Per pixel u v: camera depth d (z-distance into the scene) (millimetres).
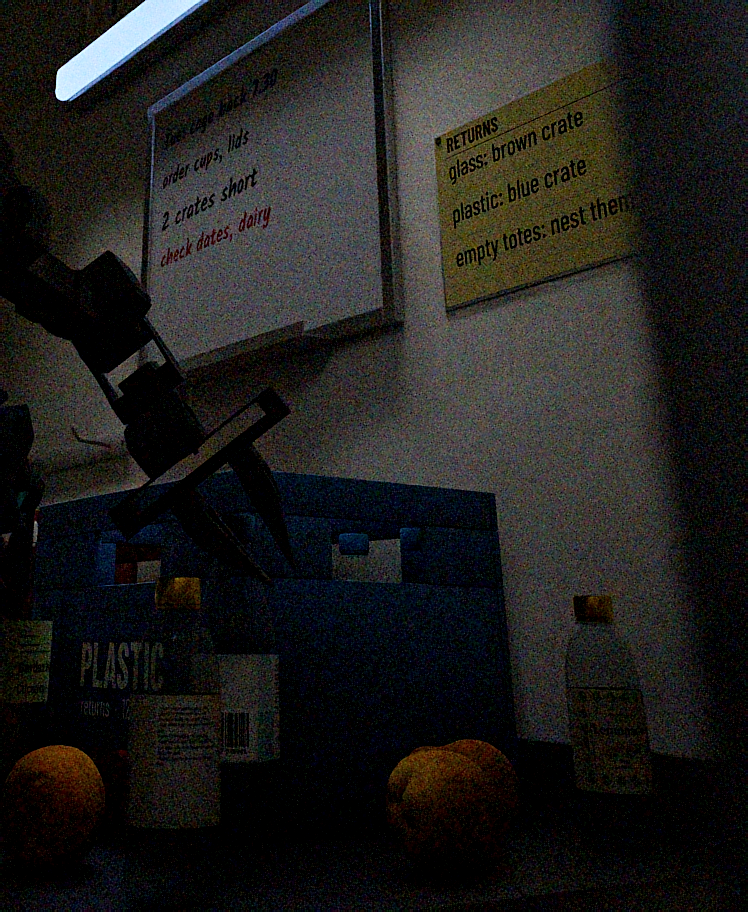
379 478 1407
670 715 1045
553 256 1256
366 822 989
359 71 1597
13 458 791
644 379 1135
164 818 735
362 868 846
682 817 994
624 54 88
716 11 81
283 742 969
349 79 1612
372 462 1423
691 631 76
